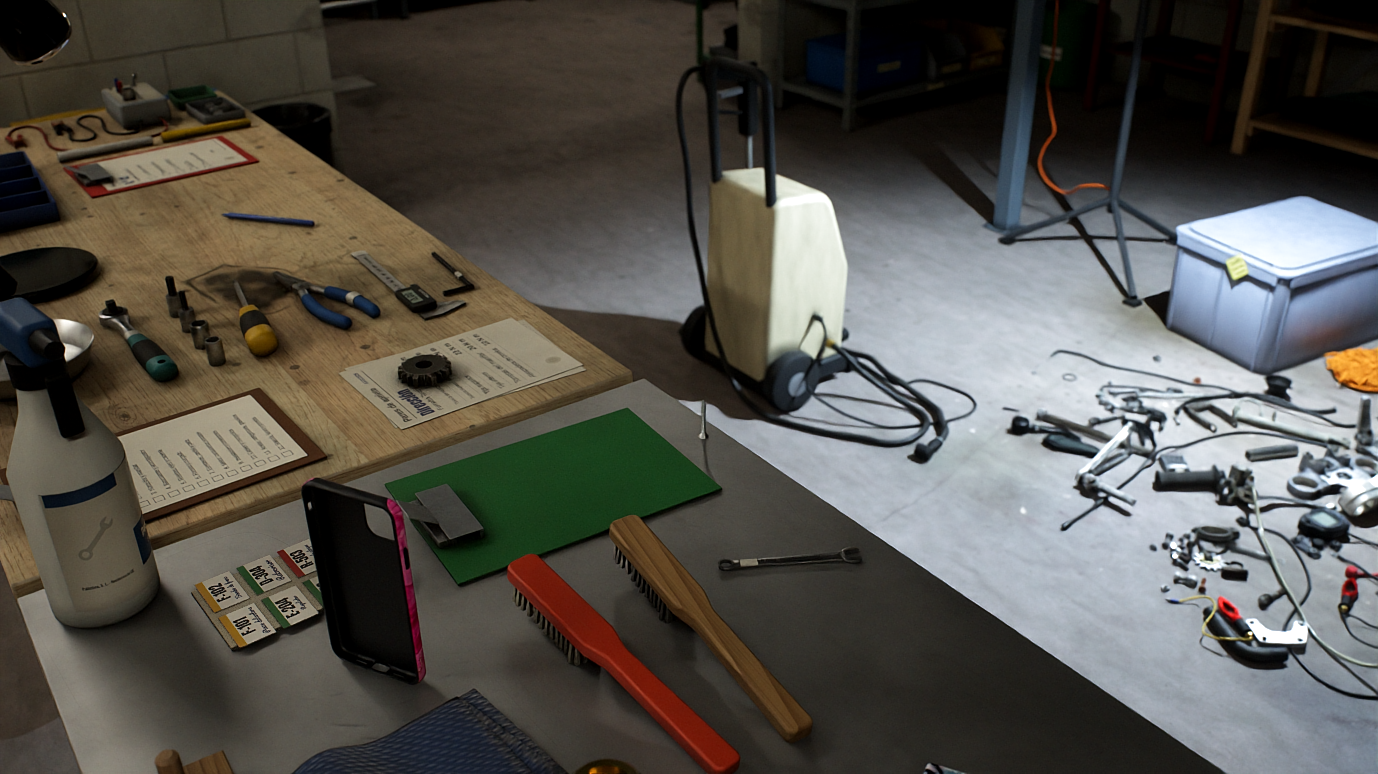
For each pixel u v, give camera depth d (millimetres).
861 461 2710
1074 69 5259
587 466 1110
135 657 894
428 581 970
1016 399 2945
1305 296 2952
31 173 1824
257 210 1705
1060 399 2943
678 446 1144
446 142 4768
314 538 843
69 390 832
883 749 807
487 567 980
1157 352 3151
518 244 3840
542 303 3454
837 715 835
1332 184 4249
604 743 815
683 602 894
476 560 988
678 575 916
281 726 831
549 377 1264
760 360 2880
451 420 1191
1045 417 2846
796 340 2898
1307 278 2910
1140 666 2119
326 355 1315
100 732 827
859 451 2747
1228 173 4358
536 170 4461
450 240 3876
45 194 1718
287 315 1404
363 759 785
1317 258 2947
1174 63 4695
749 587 959
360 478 1102
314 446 1145
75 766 1940
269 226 1651
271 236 1619
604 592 955
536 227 3966
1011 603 2274
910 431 2820
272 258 1553
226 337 1356
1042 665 876
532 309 1410
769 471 1105
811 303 2880
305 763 773
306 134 3637
